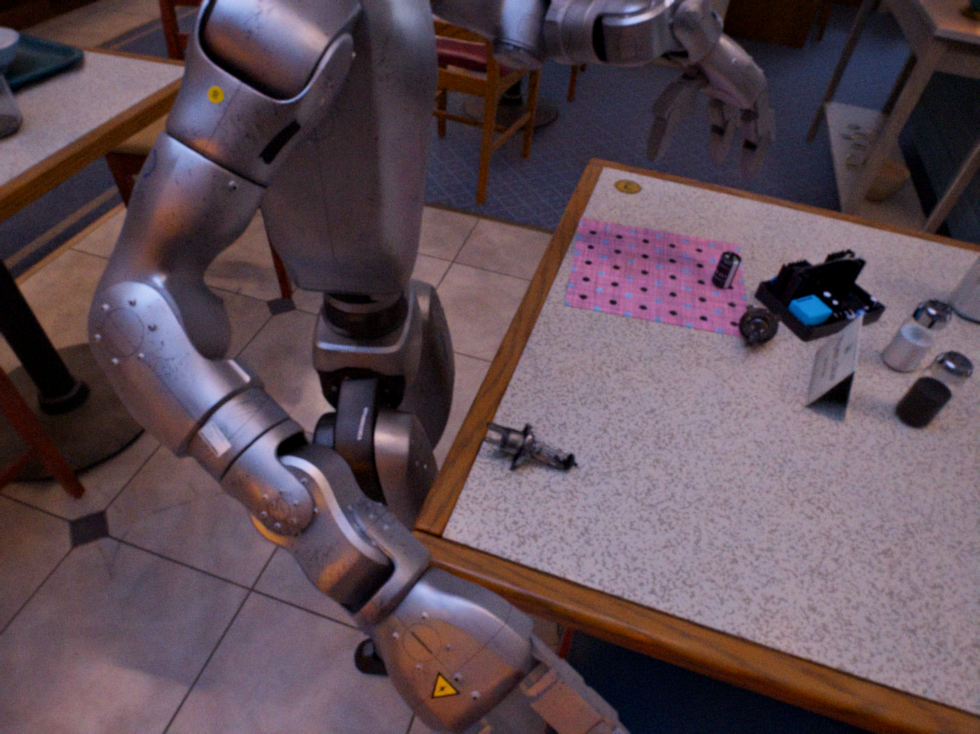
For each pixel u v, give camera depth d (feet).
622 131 9.202
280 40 1.095
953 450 2.047
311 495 1.183
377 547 1.185
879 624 1.615
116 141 3.300
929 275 2.755
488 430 2.002
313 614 3.999
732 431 2.049
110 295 1.185
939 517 1.859
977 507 1.892
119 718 3.504
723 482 1.904
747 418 2.092
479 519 1.767
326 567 1.170
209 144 1.114
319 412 5.161
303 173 1.533
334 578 1.170
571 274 2.581
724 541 1.762
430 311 2.664
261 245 6.713
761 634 1.581
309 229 1.662
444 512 1.773
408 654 1.178
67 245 6.510
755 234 2.893
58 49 3.842
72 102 3.444
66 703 3.536
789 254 2.796
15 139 3.121
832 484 1.922
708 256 2.735
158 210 1.143
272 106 1.117
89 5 11.873
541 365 2.208
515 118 9.084
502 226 7.239
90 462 4.612
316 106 1.170
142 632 3.847
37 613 3.880
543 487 1.854
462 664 1.163
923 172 8.952
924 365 2.333
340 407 2.167
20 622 3.833
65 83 3.615
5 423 4.772
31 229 6.690
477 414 2.032
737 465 1.953
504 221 7.297
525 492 1.838
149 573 4.115
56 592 3.981
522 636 1.167
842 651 1.560
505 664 1.151
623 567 1.690
